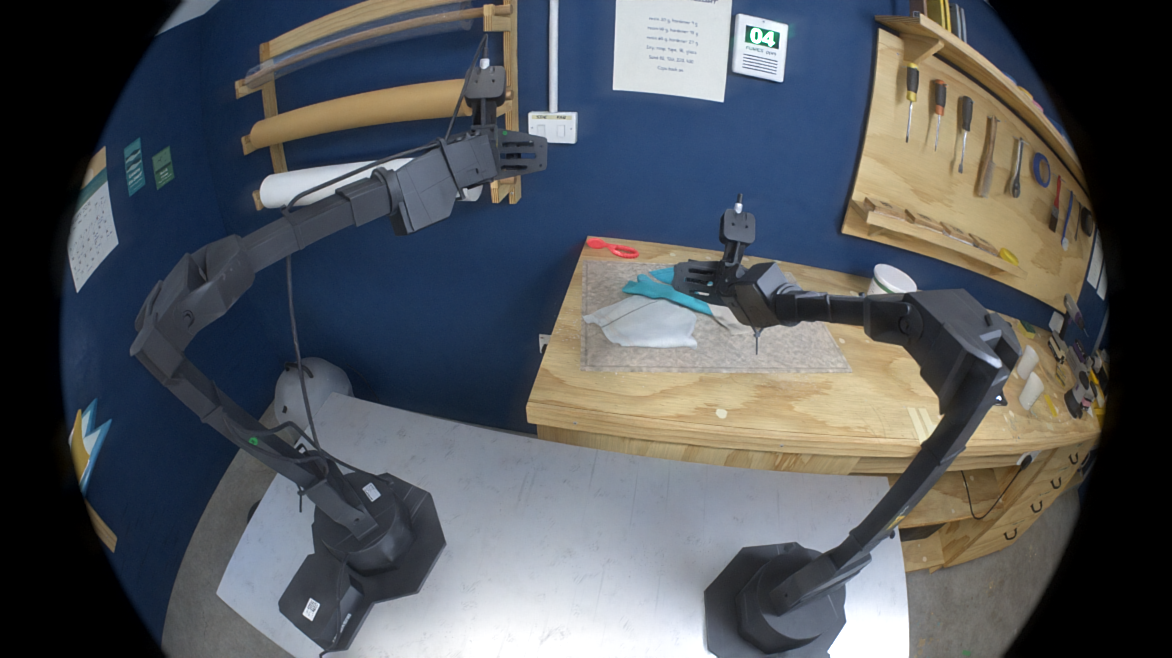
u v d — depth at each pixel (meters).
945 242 0.784
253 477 1.415
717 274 0.601
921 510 0.857
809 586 0.319
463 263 1.264
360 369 1.690
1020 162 0.579
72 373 0.442
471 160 0.371
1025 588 0.734
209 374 1.323
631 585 0.484
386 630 0.407
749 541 0.526
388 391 1.746
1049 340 0.826
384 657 0.375
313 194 0.957
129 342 0.823
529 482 0.606
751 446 0.646
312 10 0.753
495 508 0.569
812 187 0.934
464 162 0.366
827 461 0.663
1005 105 0.545
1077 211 0.527
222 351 1.403
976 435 0.584
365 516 0.423
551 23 0.778
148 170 0.762
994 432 0.581
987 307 0.977
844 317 0.309
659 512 0.570
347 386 1.430
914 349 0.212
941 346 0.185
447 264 1.276
